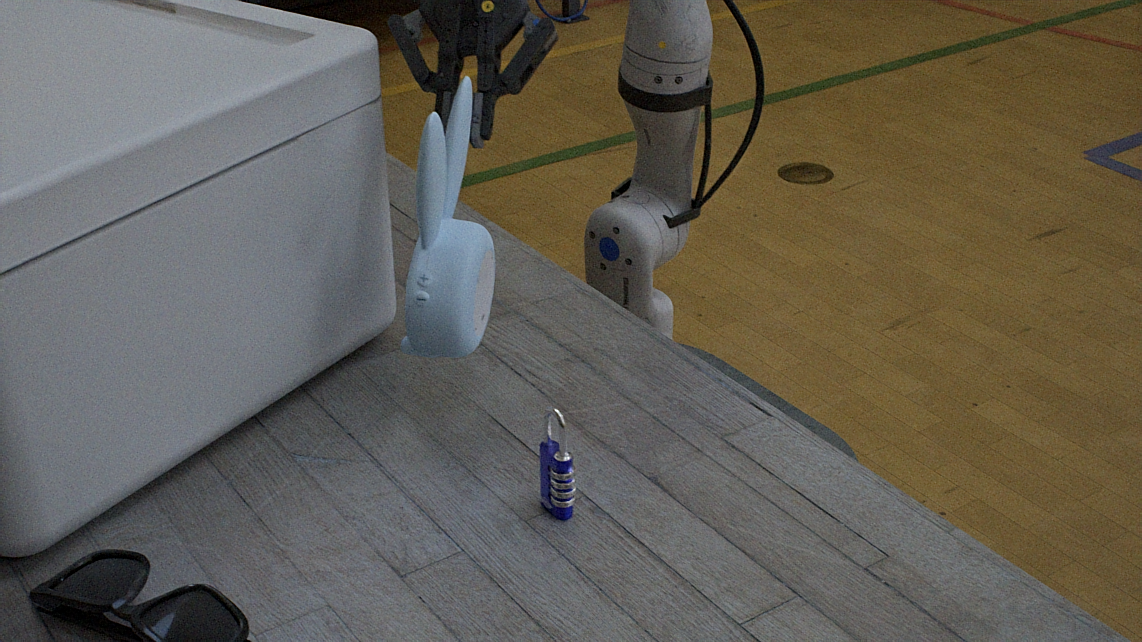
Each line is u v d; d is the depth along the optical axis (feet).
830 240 9.763
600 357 3.905
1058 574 6.714
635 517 3.288
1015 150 11.098
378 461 3.486
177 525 3.271
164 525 3.272
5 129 3.169
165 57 3.577
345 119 3.543
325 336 3.701
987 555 3.163
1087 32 13.549
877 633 2.947
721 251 9.628
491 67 3.586
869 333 8.669
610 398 3.726
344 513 3.307
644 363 3.876
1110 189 10.461
